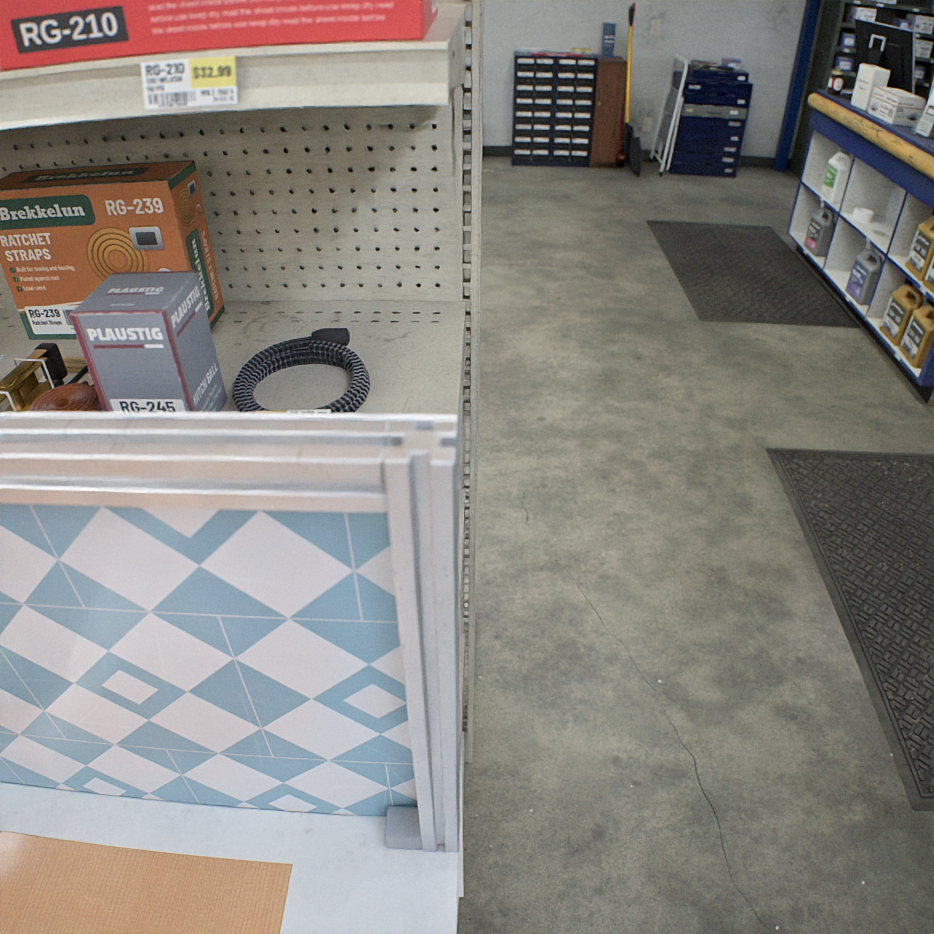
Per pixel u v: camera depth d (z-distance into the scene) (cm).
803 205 411.4
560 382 306.8
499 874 149.7
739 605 208.9
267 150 85.9
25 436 41.1
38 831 74.0
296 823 76.1
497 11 518.4
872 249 335.5
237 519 47.1
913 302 300.7
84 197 73.3
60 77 42.5
